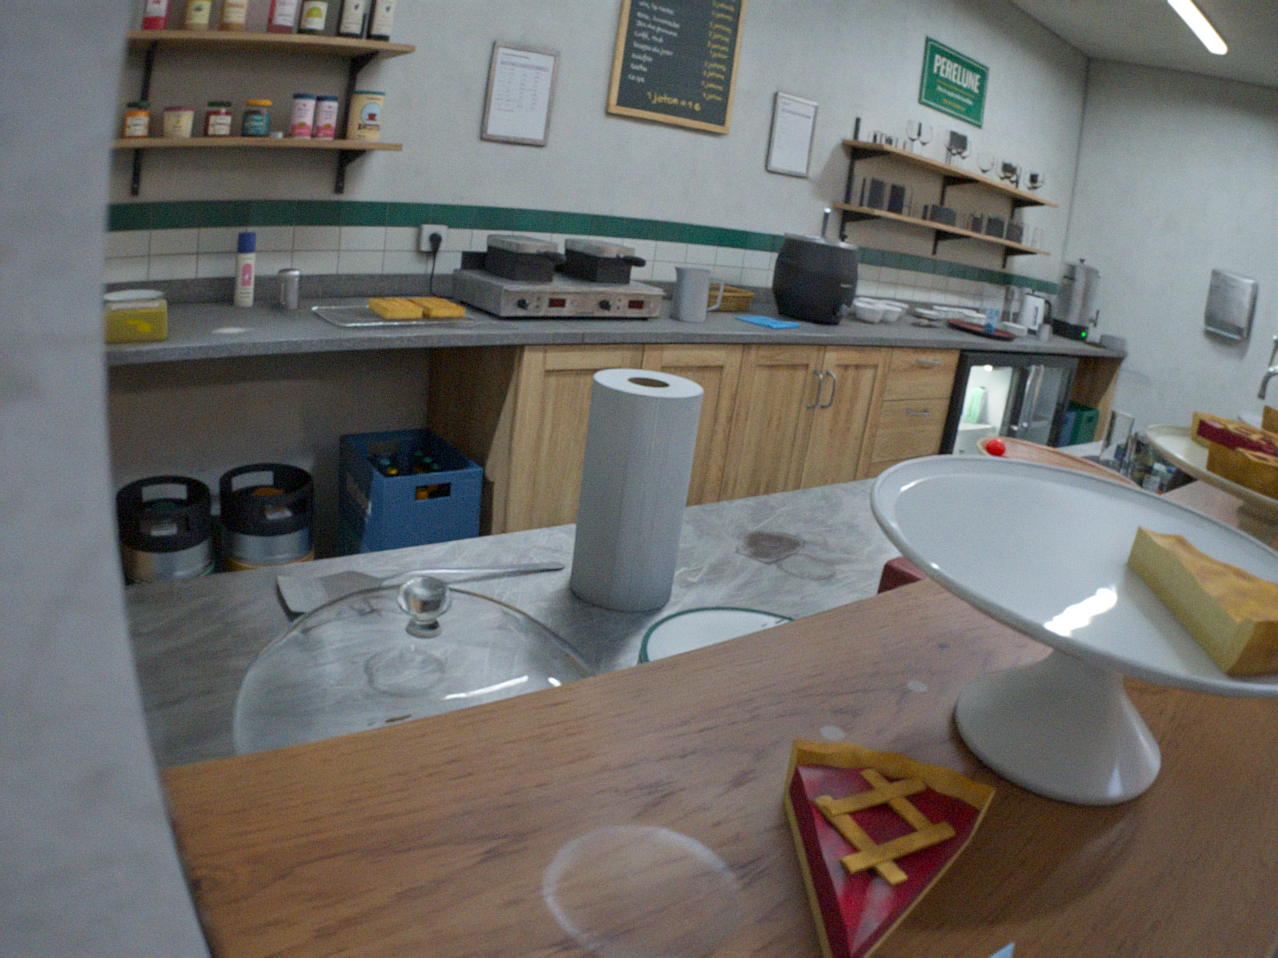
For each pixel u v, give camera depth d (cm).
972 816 32.1
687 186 315.2
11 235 6.3
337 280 248.6
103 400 7.5
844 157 357.9
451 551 97.2
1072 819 35.5
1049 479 51.0
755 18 304.3
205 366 233.5
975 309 454.3
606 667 78.7
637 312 265.4
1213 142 400.6
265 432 252.5
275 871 27.4
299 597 80.6
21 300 6.6
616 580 88.3
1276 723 44.1
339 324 203.6
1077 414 474.2
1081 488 50.5
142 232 207.0
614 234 303.3
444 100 248.5
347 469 250.7
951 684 47.2
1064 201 485.2
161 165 203.9
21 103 5.9
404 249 259.2
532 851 31.3
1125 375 477.9
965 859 32.8
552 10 256.9
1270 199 377.6
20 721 7.7
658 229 313.8
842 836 30.7
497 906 28.2
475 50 247.6
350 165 239.0
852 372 316.6
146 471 231.7
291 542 223.8
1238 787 37.5
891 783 34.4
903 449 352.4
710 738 40.2
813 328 309.2
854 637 51.6
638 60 280.9
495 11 245.9
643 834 33.1
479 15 243.4
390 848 30.0
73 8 5.8
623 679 44.3
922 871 28.9
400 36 231.6
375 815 31.6
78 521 7.6
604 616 87.9
